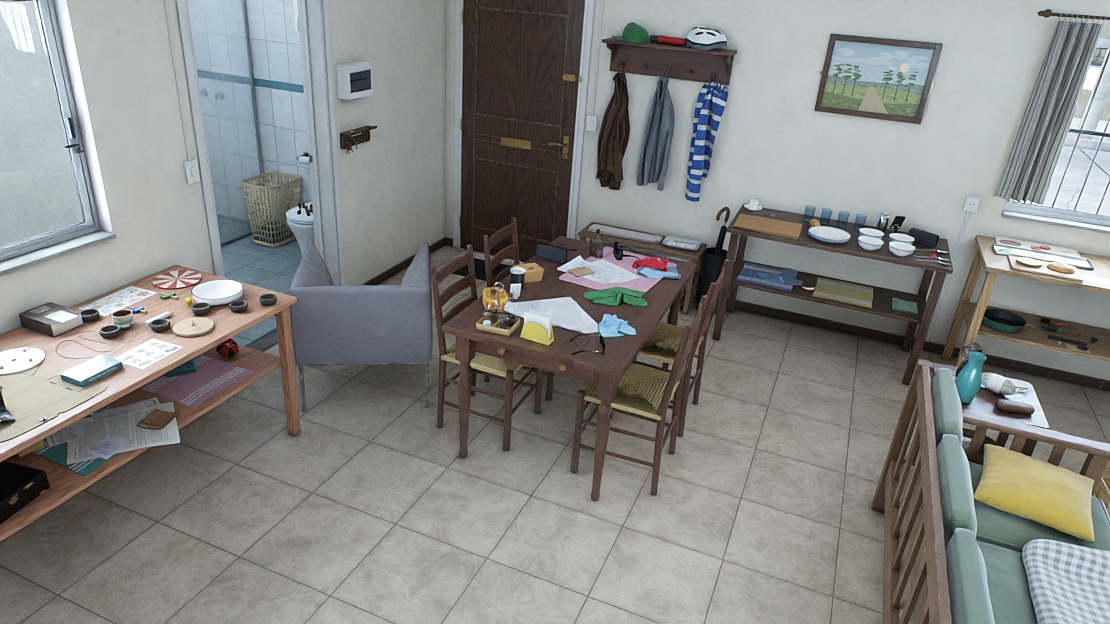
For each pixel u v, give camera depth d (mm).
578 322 3451
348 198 4958
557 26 5248
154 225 3592
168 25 3413
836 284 4947
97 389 2692
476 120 5767
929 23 4361
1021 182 4381
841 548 3274
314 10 4325
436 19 5453
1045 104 4217
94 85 3158
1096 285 3989
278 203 5925
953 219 4700
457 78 5699
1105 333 4448
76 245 3230
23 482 2621
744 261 5234
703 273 5305
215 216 3930
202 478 3438
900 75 4511
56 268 3184
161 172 3562
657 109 5040
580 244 4397
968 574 2014
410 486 3476
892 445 3362
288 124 5966
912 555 2484
